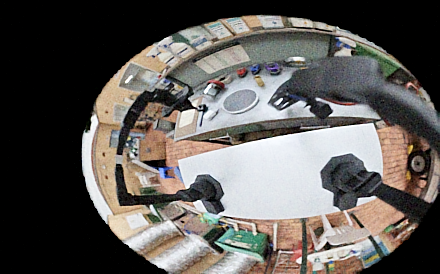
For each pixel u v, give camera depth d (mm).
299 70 75
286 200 362
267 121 354
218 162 436
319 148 333
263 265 587
